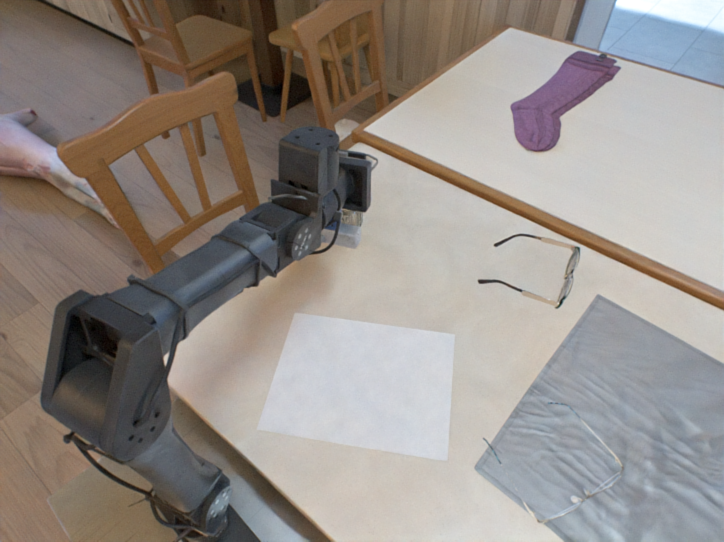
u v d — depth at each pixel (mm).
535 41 1496
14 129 2232
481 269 905
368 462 674
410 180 1080
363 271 905
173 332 418
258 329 822
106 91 2836
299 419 716
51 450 1451
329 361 779
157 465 476
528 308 845
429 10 2320
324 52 2138
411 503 639
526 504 636
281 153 561
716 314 833
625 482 653
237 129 1222
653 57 3040
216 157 2403
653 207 993
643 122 1197
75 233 2059
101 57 3119
